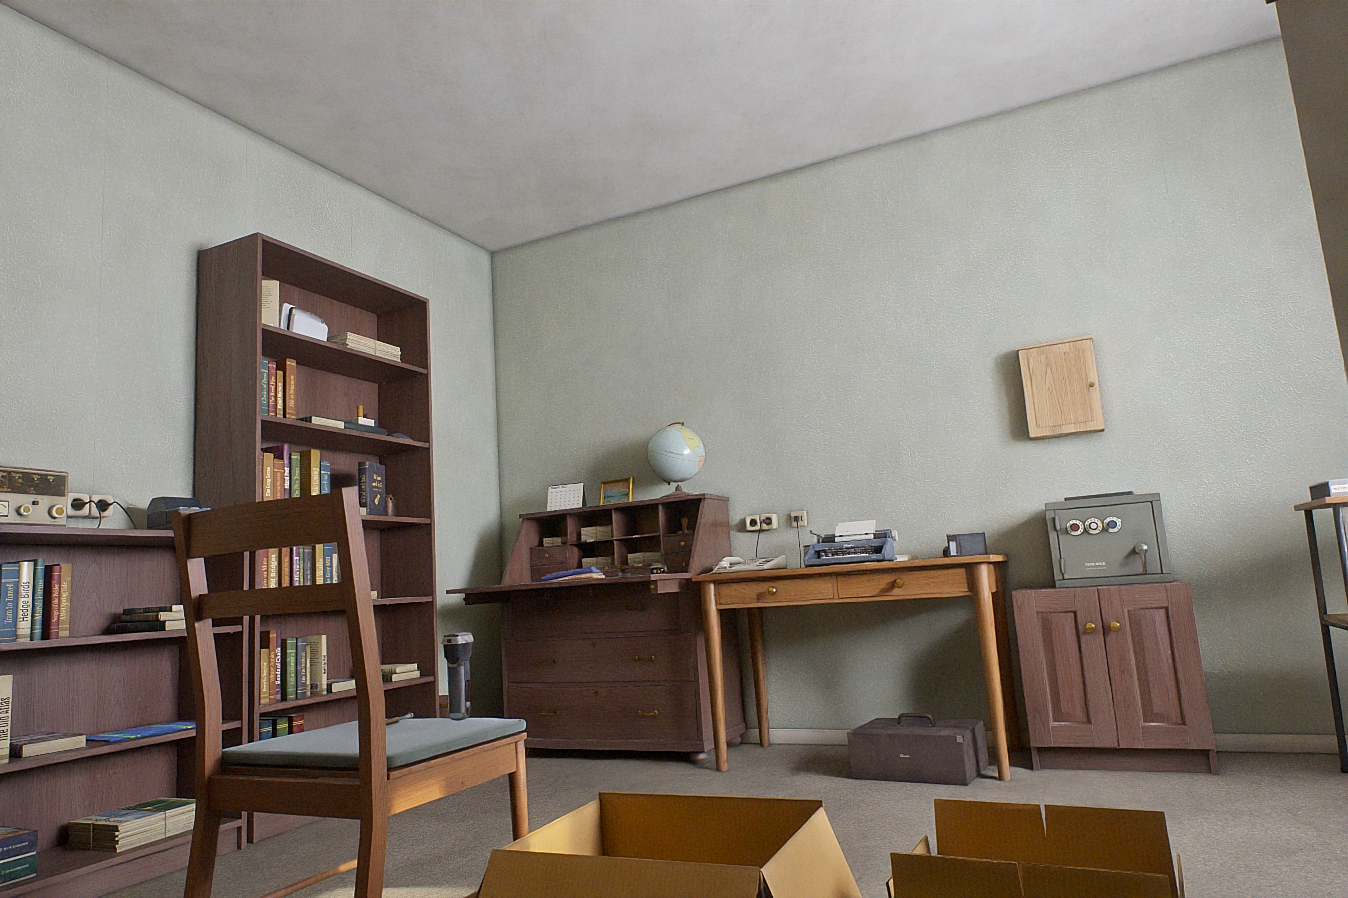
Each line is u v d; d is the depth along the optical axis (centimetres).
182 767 276.0
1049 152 352.4
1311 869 188.2
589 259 444.8
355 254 381.4
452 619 408.4
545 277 455.7
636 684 355.8
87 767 253.2
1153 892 96.5
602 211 431.5
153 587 277.7
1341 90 125.5
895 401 368.6
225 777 151.0
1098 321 337.6
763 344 397.8
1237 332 316.9
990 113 362.6
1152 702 280.5
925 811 253.4
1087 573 300.2
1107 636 288.0
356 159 365.8
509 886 121.4
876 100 346.8
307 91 315.7
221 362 298.0
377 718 138.3
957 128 369.8
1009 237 355.6
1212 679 308.7
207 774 152.3
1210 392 318.6
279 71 303.0
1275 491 306.6
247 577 274.3
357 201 386.6
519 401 454.3
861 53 314.9
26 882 211.1
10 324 252.5
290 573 297.8
